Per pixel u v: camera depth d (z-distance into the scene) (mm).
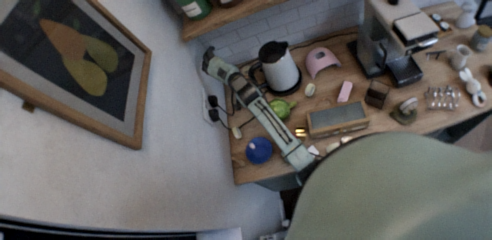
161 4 764
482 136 1236
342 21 1011
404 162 95
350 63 960
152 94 592
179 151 640
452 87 686
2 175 198
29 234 307
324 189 118
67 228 395
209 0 740
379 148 112
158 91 623
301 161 623
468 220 59
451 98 658
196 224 600
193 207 616
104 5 472
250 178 921
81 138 346
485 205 58
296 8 927
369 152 114
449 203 66
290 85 974
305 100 973
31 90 253
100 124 374
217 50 1104
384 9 687
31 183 237
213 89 1041
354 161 115
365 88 887
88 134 364
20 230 292
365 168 106
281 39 1089
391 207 80
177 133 658
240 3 710
